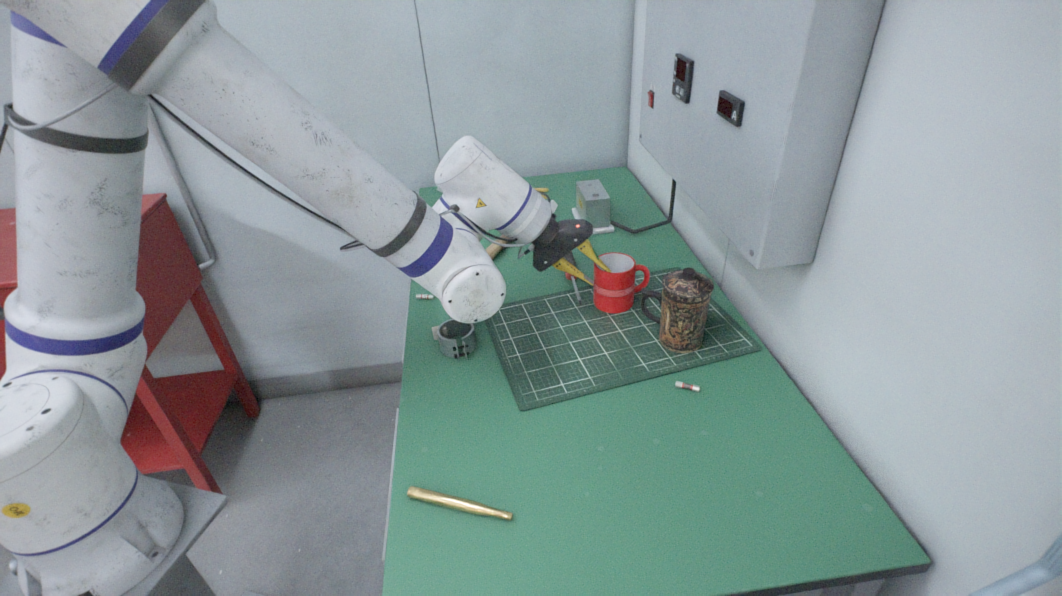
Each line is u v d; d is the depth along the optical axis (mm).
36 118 630
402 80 1526
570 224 979
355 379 2096
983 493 577
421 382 953
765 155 752
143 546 790
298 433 1943
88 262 722
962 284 571
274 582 1499
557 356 982
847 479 742
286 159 622
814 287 828
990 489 568
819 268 810
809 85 669
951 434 608
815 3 618
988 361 552
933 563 658
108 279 752
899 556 652
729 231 888
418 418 883
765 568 650
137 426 1722
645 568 658
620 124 1672
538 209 938
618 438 824
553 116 1633
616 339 1012
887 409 704
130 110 673
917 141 606
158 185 1604
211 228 1696
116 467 747
